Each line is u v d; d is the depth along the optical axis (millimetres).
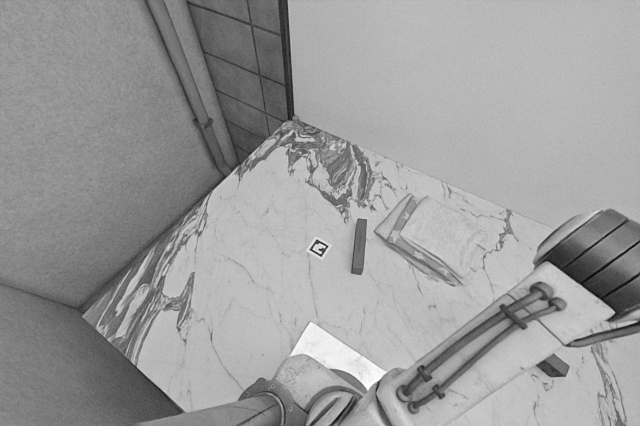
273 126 1414
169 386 570
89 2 893
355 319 646
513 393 569
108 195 1267
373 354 606
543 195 730
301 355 429
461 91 652
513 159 703
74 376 863
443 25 577
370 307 661
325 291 681
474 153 749
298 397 398
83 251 1297
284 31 770
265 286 687
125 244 1483
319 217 800
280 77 1143
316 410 341
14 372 694
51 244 1159
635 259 169
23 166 954
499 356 202
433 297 676
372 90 777
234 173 888
